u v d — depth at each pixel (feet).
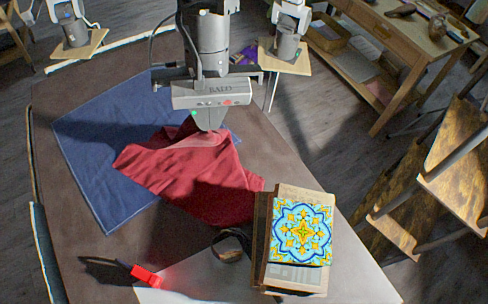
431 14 4.567
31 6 0.919
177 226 1.624
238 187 1.768
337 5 4.965
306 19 2.093
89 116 2.038
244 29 7.568
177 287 1.418
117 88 2.223
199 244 1.573
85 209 1.621
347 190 4.929
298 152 5.331
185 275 1.461
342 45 6.452
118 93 2.192
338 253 1.585
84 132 1.949
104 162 1.823
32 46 6.823
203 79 0.918
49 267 1.448
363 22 4.611
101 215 1.610
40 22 7.579
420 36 3.919
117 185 1.736
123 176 1.776
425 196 3.504
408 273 4.046
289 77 6.529
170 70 1.163
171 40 2.638
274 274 1.280
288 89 6.291
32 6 0.995
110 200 1.673
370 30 4.555
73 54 2.420
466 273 4.013
